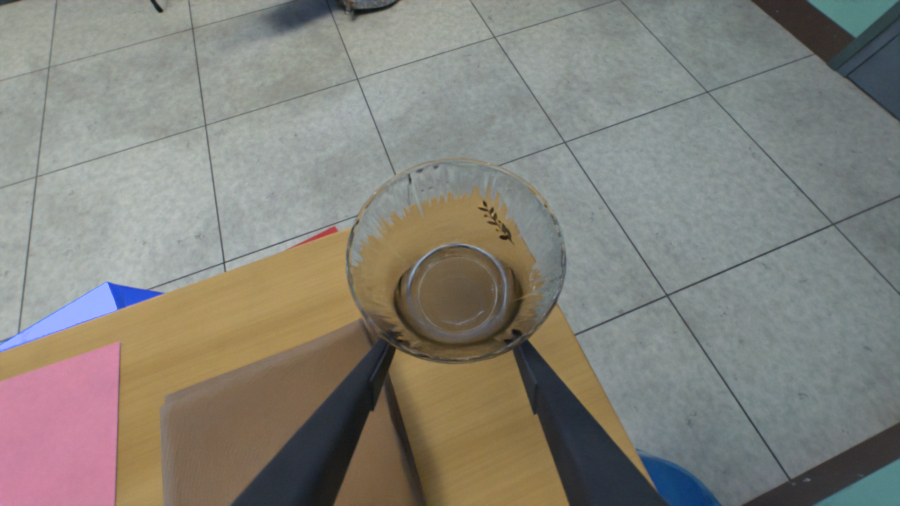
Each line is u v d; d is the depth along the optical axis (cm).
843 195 103.1
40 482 18.0
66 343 20.9
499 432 18.2
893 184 104.1
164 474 17.5
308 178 112.0
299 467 6.9
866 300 90.8
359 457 16.8
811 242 97.6
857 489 65.4
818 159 108.4
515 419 18.5
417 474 17.5
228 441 18.0
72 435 18.8
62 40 143.4
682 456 78.4
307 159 115.0
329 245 22.9
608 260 97.5
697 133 113.9
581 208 104.3
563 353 19.7
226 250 102.7
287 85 128.8
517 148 113.9
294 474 6.7
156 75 133.3
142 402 19.4
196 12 147.8
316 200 108.6
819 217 100.6
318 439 7.7
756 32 131.7
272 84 129.3
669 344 88.1
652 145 112.6
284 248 102.3
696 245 98.4
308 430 8.0
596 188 106.9
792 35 130.5
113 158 117.9
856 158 108.1
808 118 114.8
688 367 85.8
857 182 104.7
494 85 125.4
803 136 112.0
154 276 100.2
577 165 110.5
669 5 139.5
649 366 86.2
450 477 17.5
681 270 95.7
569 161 111.2
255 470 17.3
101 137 121.8
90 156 118.6
